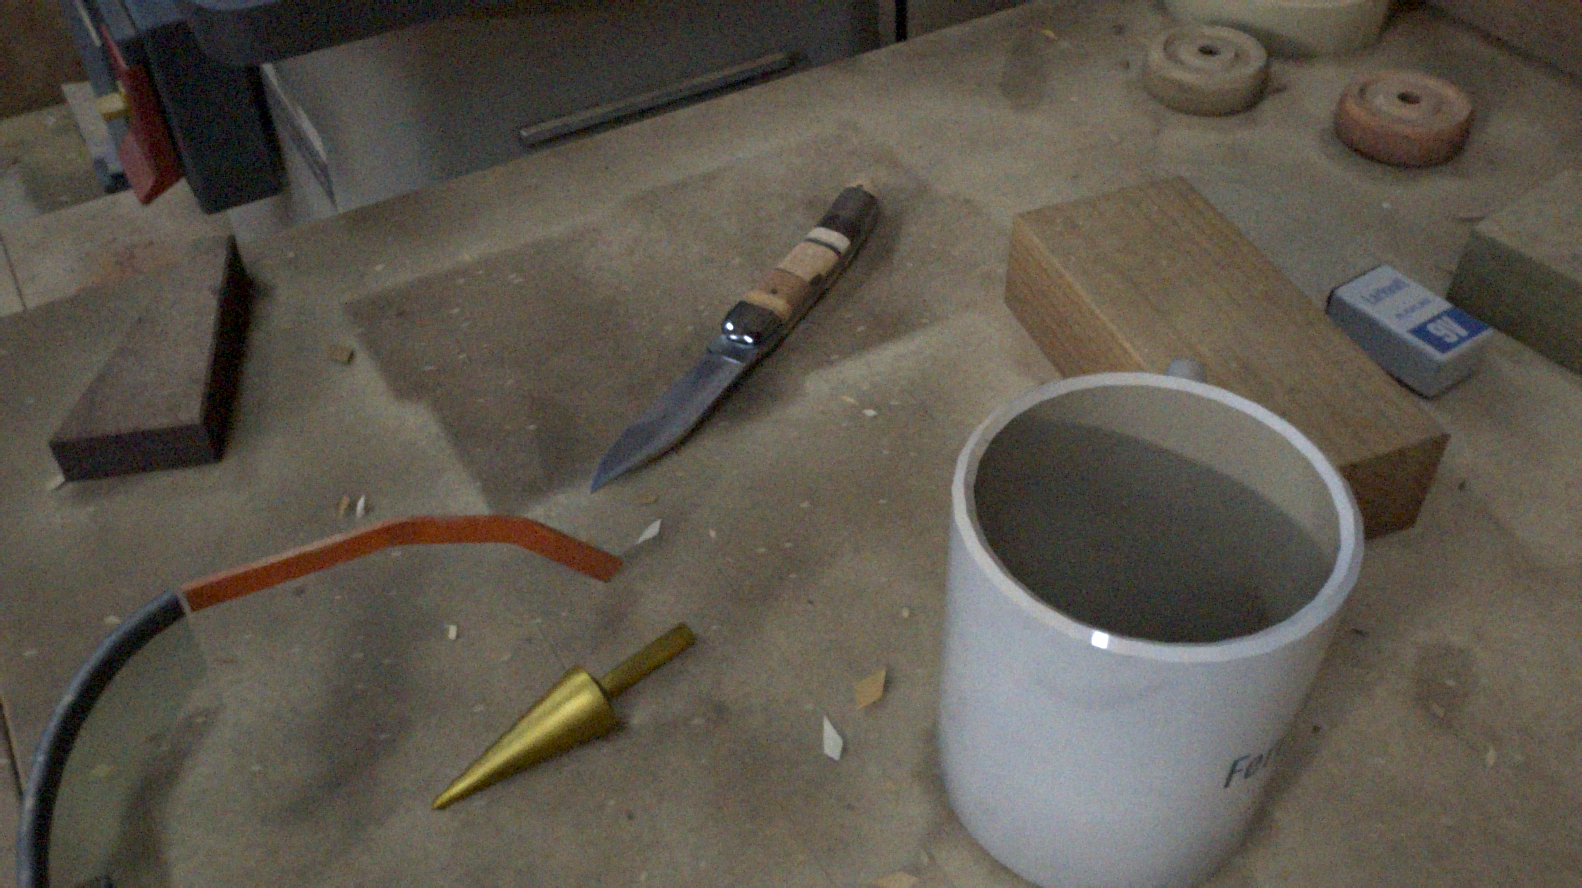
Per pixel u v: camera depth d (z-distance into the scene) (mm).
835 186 561
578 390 475
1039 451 336
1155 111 598
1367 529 418
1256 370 421
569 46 653
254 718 381
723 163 573
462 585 414
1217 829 321
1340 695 383
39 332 500
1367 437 400
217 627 404
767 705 383
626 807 361
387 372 483
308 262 528
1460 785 363
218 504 439
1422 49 634
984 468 318
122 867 350
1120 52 635
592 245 534
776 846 352
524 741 359
